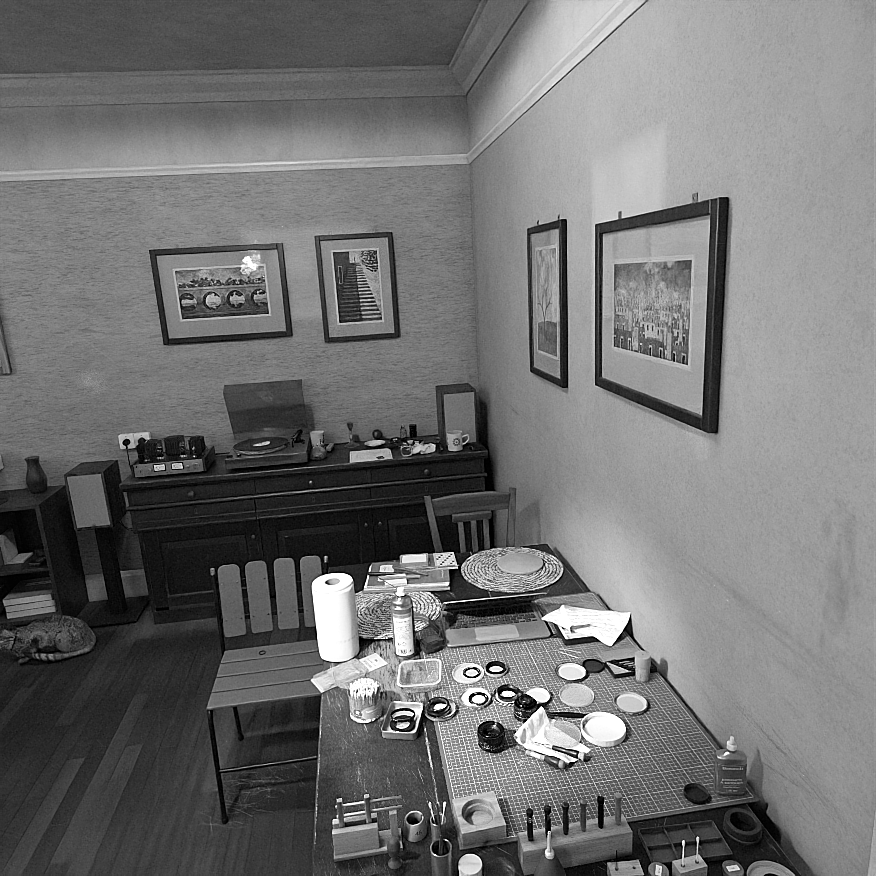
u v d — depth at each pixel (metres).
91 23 2.692
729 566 1.407
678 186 1.479
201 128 3.509
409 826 1.281
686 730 1.538
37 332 3.631
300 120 3.566
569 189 2.172
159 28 2.784
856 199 0.975
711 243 1.324
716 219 1.300
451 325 3.935
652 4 1.523
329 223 3.708
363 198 3.702
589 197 2.006
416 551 3.795
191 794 2.436
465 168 3.740
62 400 3.731
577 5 1.968
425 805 1.369
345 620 1.876
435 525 2.642
